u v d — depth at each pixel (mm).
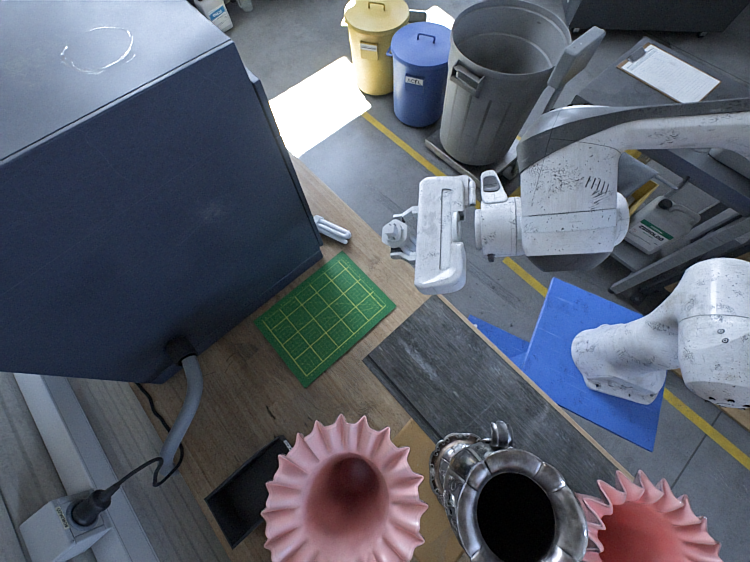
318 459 450
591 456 681
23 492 492
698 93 1187
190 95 358
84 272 419
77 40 357
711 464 1445
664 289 1692
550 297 902
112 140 337
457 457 497
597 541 432
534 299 1752
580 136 311
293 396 738
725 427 1501
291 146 2195
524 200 369
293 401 734
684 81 1212
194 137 395
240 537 608
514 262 1837
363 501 566
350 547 428
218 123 404
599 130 308
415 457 687
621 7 2357
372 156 2150
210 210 491
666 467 1443
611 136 308
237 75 379
